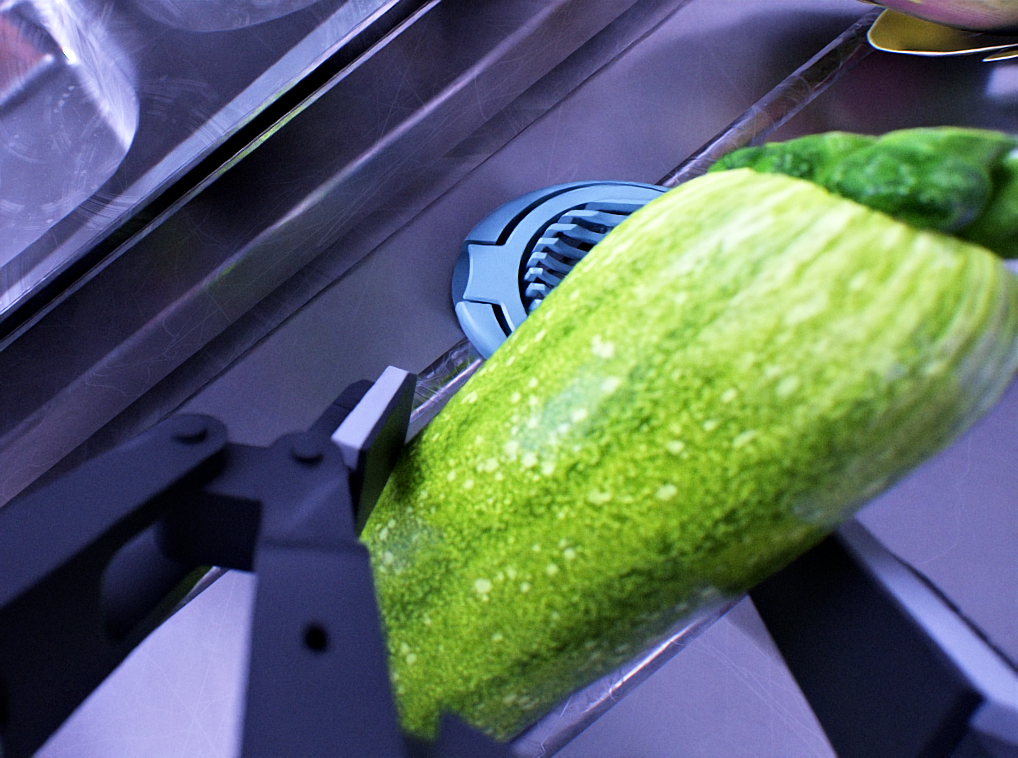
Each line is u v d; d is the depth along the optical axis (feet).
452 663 0.249
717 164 0.220
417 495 0.280
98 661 0.173
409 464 0.306
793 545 0.186
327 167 0.575
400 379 0.314
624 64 0.704
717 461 0.179
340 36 0.457
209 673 0.556
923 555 0.430
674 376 0.186
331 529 0.173
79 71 0.732
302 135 0.606
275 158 0.604
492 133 0.731
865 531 0.211
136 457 0.200
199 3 0.712
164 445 0.210
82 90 0.716
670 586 0.198
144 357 0.599
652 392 0.191
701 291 0.184
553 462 0.216
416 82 0.586
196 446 0.212
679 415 0.184
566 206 0.575
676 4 0.725
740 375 0.173
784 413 0.167
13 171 0.691
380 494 0.296
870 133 0.574
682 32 0.697
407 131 0.576
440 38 0.602
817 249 0.165
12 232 0.641
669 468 0.187
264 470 0.224
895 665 0.165
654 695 0.444
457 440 0.269
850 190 0.167
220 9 0.691
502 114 0.739
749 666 0.434
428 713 0.258
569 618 0.217
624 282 0.211
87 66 0.690
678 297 0.190
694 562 0.191
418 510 0.275
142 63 0.534
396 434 0.304
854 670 0.180
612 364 0.205
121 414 0.728
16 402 0.573
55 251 0.461
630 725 0.441
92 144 0.661
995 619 0.404
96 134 0.667
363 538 0.307
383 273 0.686
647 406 0.191
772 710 0.420
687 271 0.190
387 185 0.648
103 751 0.556
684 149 0.631
